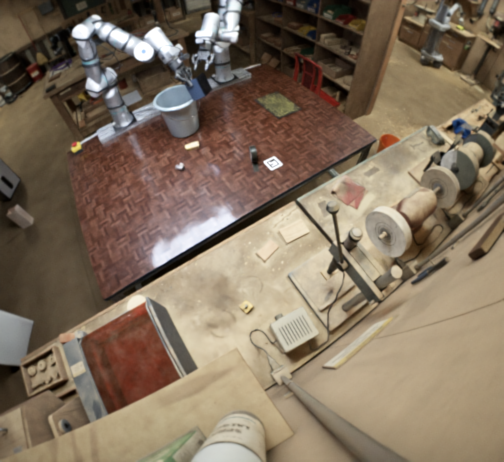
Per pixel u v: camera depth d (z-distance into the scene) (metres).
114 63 2.322
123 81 3.009
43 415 0.512
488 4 2.588
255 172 1.423
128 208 1.334
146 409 0.291
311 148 1.510
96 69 1.184
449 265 0.540
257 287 1.024
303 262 1.070
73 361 0.692
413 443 0.118
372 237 0.980
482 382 0.118
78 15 2.873
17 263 2.008
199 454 0.149
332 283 0.989
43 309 1.790
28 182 2.557
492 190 0.826
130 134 1.650
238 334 0.935
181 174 1.436
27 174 2.632
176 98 1.533
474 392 0.117
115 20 3.227
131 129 1.678
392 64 3.689
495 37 2.744
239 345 0.914
